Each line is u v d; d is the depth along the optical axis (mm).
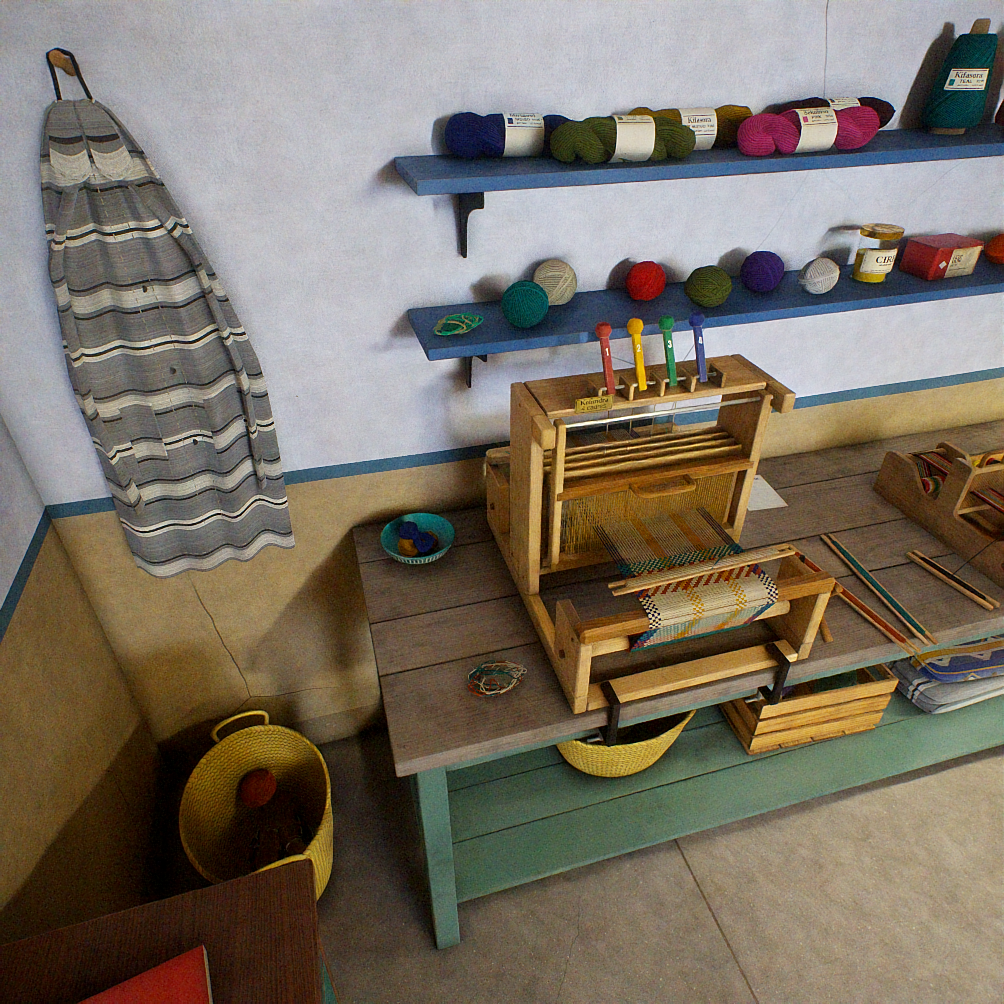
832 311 1464
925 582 1524
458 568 1563
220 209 1242
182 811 1607
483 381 1577
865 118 1261
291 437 1522
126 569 1591
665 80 1331
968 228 1714
